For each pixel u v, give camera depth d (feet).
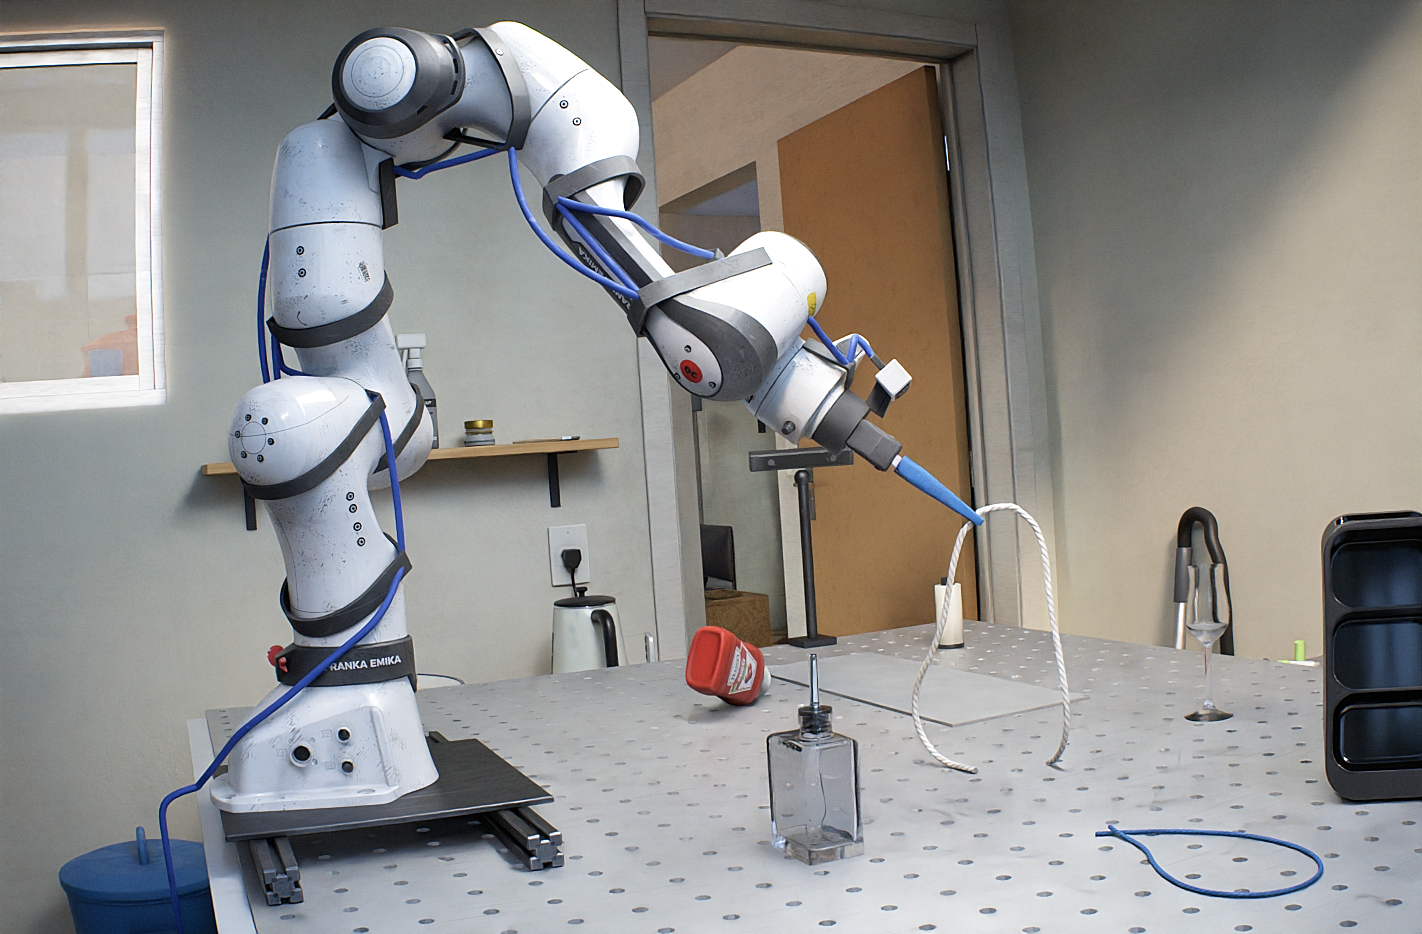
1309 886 2.730
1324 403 8.045
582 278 9.039
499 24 3.939
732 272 3.820
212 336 7.972
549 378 8.922
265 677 8.054
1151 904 2.787
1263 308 8.480
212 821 4.030
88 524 7.604
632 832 3.780
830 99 13.430
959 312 11.712
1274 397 8.449
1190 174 8.997
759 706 5.581
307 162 3.874
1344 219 7.758
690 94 16.457
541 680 6.586
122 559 7.690
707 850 3.558
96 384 7.789
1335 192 7.802
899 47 10.414
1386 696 3.446
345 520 3.829
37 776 7.386
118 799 7.605
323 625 3.829
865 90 12.818
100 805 7.552
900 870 3.251
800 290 3.899
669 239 3.846
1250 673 5.280
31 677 7.406
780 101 14.384
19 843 7.305
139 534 7.742
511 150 3.866
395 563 3.957
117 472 7.693
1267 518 8.567
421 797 3.825
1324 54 7.734
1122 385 9.851
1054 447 10.642
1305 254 8.092
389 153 4.011
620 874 3.382
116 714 7.631
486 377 8.737
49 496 7.501
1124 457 9.881
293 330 3.941
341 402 3.813
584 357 9.031
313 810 3.689
